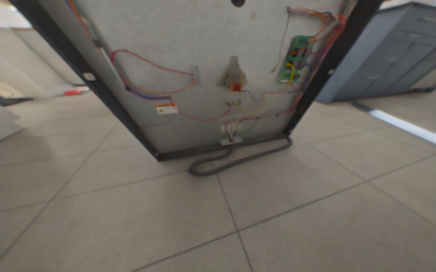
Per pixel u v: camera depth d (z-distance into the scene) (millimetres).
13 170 520
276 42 348
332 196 434
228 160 584
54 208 390
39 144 677
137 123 422
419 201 421
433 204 413
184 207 397
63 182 472
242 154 622
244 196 431
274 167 549
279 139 743
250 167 547
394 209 398
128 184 467
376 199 426
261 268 282
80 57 252
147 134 456
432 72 1426
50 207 393
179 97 392
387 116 996
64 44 223
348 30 359
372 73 1130
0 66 1173
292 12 304
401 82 1418
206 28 281
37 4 194
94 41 234
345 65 1099
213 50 319
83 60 258
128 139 728
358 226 356
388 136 785
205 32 286
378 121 979
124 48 268
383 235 338
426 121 988
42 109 1135
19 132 783
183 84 364
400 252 308
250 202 413
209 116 492
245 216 376
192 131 512
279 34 334
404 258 299
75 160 574
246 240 326
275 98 520
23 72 1307
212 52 322
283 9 295
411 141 738
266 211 389
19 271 275
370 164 570
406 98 1601
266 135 710
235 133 606
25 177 490
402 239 331
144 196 427
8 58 1220
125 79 313
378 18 863
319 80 470
